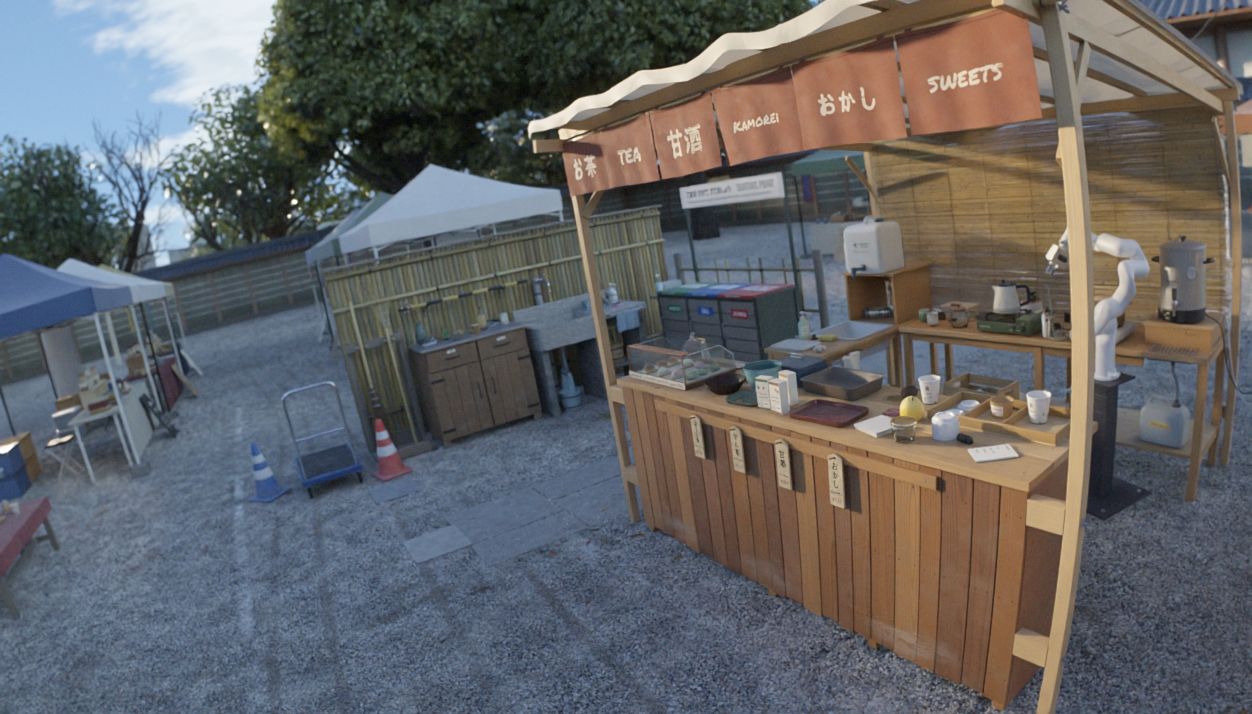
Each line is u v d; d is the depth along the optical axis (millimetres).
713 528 2990
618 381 3370
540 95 23396
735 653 2412
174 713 2359
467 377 5480
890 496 2032
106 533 4554
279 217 31957
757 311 5133
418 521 4144
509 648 2685
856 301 4359
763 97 2016
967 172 3722
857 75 1691
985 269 3800
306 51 18730
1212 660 1621
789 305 5313
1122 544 2401
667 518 3336
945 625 1921
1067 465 1713
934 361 4269
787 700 2100
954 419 1928
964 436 1879
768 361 2830
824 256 13881
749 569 2820
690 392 2939
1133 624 1931
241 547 4046
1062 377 4471
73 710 2369
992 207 3639
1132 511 2598
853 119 1748
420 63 19216
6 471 5790
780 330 5290
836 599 2366
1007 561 1677
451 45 19200
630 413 3384
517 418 5740
